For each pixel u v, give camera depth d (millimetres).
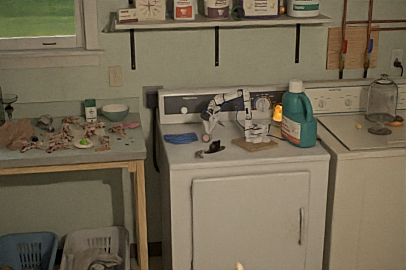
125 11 2982
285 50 3404
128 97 3353
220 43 3334
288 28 3365
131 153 2808
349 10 3385
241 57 3378
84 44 3244
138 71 3315
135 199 3457
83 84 3291
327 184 2822
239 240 2813
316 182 2810
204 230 2767
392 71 3546
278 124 3118
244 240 2817
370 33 3428
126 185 3523
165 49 3298
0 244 3360
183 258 2833
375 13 3414
